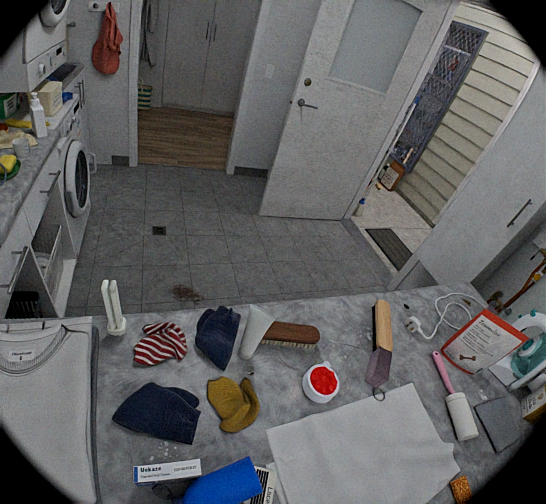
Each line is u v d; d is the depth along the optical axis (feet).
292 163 7.422
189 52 11.499
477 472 1.684
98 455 1.318
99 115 7.325
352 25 5.922
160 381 1.710
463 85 9.410
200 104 13.203
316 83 6.117
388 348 2.211
